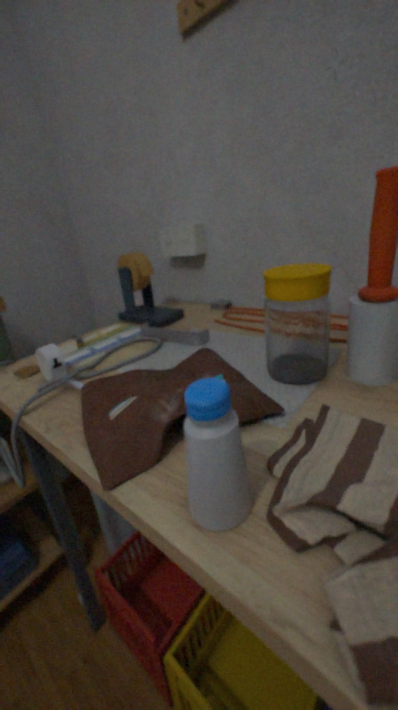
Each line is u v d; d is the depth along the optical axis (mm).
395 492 235
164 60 786
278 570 228
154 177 936
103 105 976
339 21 546
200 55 721
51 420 462
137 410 405
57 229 1287
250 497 276
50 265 1285
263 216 749
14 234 1170
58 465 1440
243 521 268
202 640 809
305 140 635
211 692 791
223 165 773
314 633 193
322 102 595
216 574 231
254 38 637
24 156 1162
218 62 699
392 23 506
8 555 959
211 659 845
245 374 508
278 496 275
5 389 585
